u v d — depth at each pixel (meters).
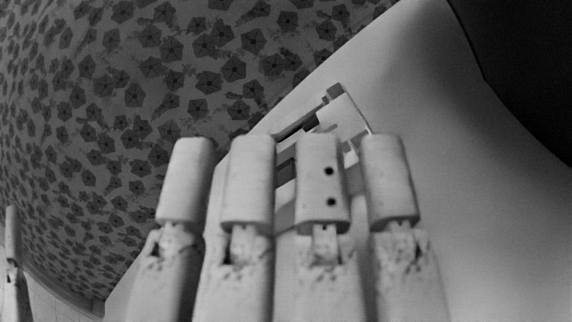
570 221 0.051
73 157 0.226
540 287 0.055
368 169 0.072
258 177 0.070
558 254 0.052
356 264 0.055
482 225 0.102
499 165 0.108
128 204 0.294
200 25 0.212
